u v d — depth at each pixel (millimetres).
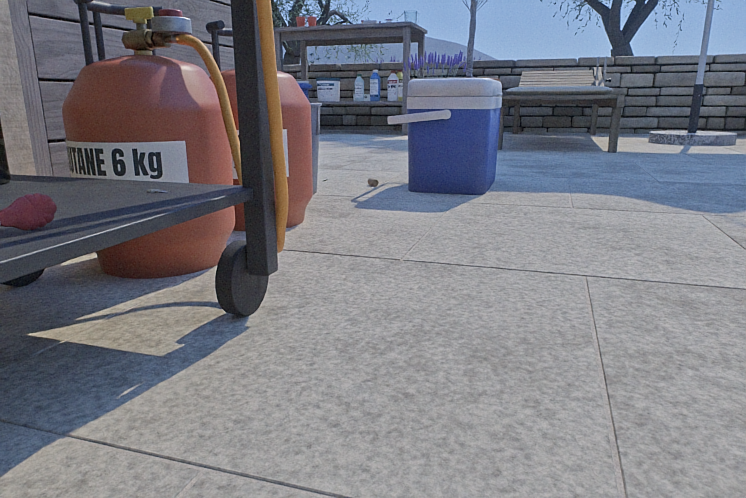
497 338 665
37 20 1133
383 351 631
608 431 481
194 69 882
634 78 4502
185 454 449
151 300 796
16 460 442
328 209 1454
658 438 468
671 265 954
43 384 561
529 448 455
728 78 4302
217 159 902
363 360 610
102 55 922
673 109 4472
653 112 4521
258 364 602
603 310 752
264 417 501
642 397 532
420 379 568
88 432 479
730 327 694
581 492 404
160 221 522
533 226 1250
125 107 800
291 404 522
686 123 4465
